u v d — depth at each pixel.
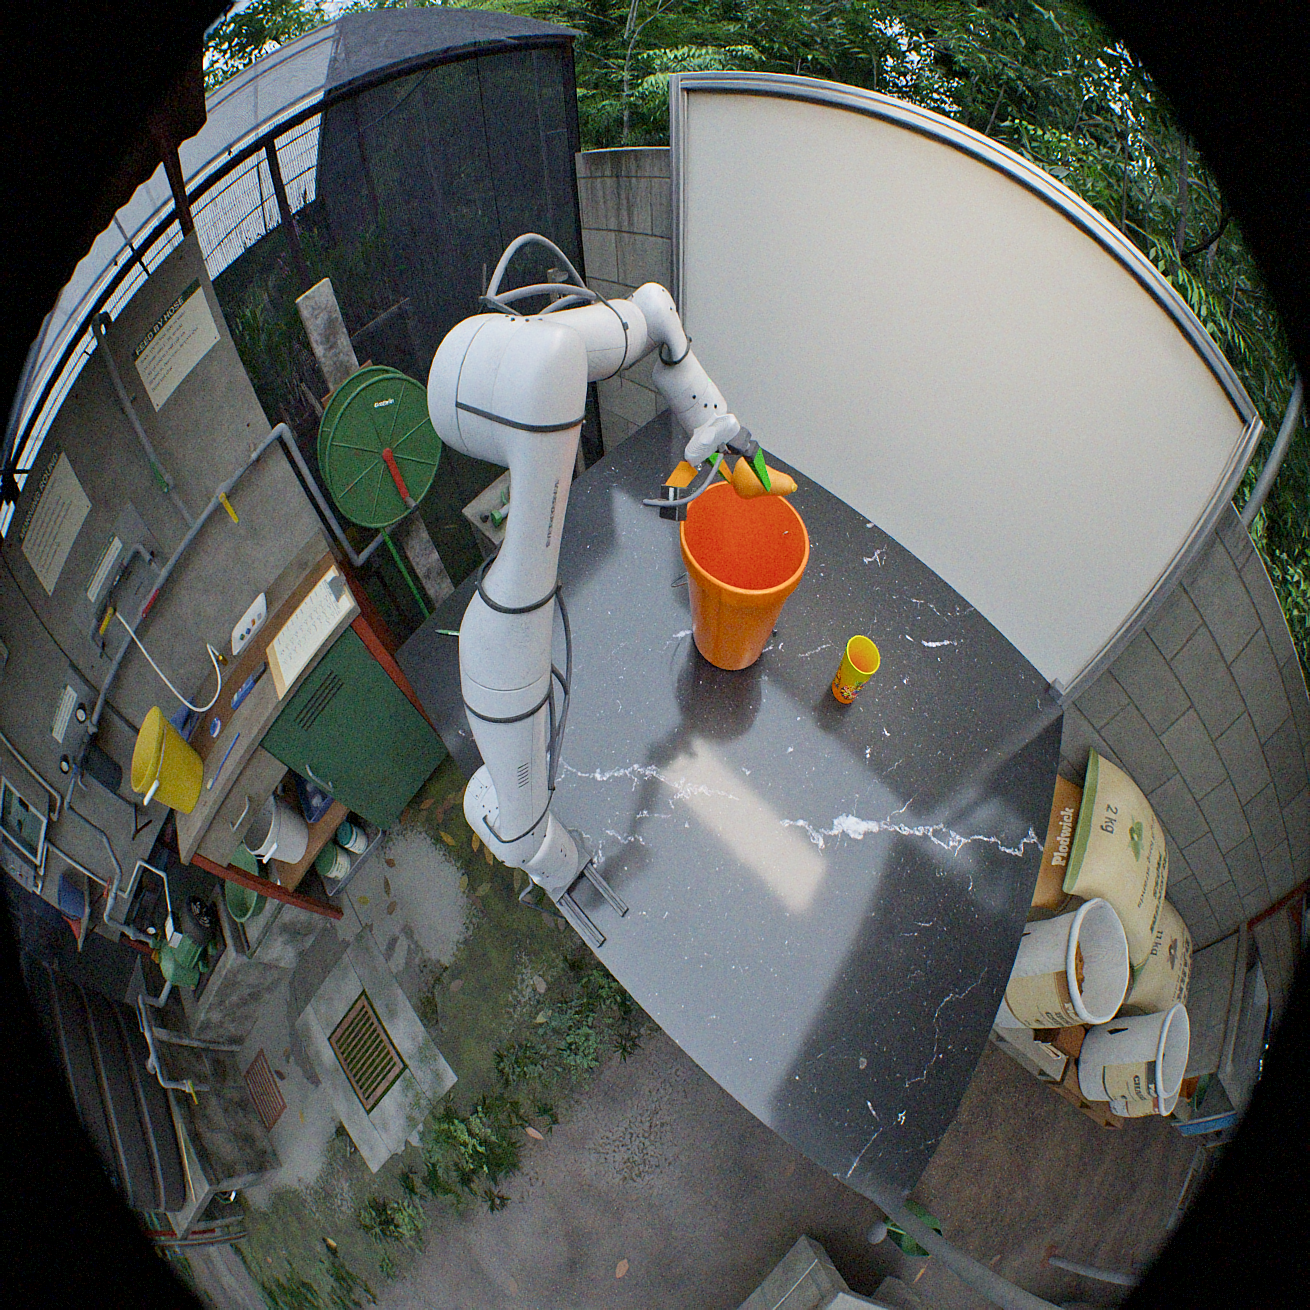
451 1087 1.080
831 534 1.161
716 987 0.680
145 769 0.526
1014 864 0.722
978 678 0.942
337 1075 1.014
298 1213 0.607
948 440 0.856
